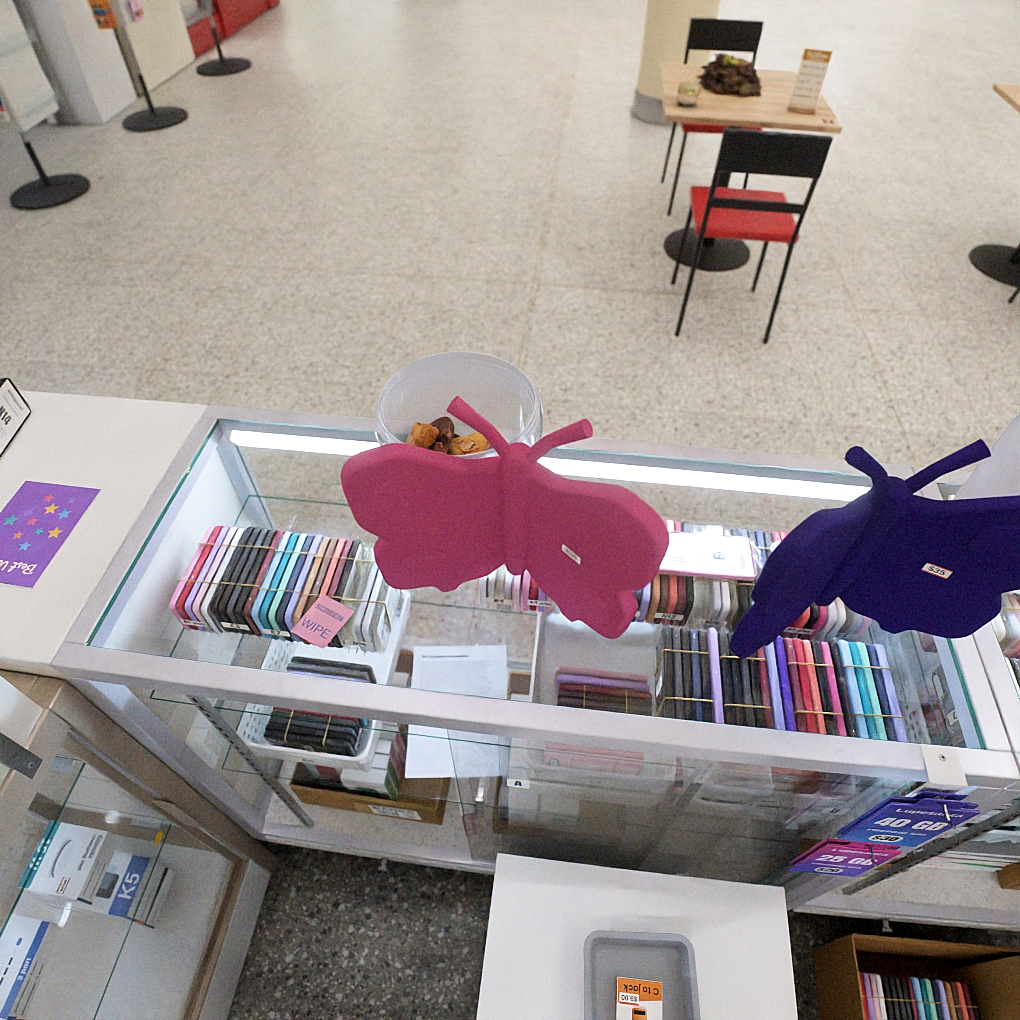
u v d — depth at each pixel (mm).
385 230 3425
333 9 6565
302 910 1428
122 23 3980
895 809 680
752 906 860
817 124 2500
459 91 4849
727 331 2842
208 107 4686
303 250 3294
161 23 4979
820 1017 1294
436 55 5458
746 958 821
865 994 1198
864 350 2762
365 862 1494
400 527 690
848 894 1242
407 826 1334
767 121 2513
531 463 653
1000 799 706
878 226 3496
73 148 4235
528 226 3451
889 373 2662
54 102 3523
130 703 857
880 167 4013
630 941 818
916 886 1252
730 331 2842
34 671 775
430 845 1311
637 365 2684
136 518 885
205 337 2815
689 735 692
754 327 2863
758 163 2240
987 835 994
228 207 3618
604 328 2851
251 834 1348
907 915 1224
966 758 672
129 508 896
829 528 558
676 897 869
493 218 3510
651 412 2498
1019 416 764
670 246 3291
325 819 1342
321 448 1006
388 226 3454
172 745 967
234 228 3455
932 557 665
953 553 649
